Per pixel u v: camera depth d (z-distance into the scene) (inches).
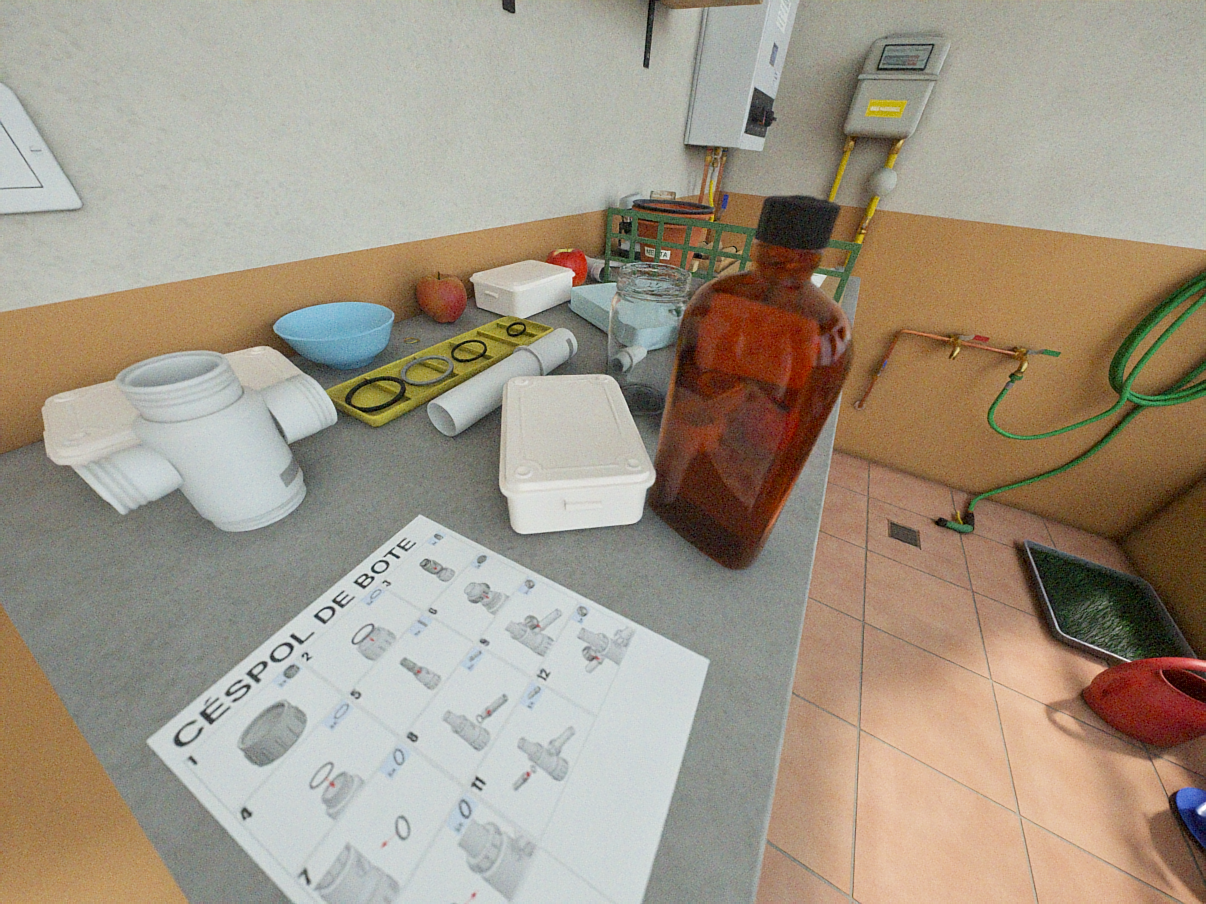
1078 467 59.46
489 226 26.40
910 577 53.90
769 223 6.80
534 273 25.27
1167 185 43.11
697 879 6.10
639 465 10.65
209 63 13.47
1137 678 38.83
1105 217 46.37
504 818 6.50
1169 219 44.17
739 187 62.85
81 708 7.32
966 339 56.46
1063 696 42.61
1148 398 50.27
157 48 12.43
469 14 20.44
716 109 43.93
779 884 30.32
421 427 14.94
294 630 8.69
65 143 11.60
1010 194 49.17
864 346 65.43
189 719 7.29
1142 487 56.93
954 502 66.63
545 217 30.81
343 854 6.06
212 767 6.77
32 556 9.71
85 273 12.76
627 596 9.89
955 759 37.47
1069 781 36.56
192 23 12.85
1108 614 49.15
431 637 8.76
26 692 14.87
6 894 16.34
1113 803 35.42
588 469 10.45
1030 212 49.10
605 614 9.45
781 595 10.17
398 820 6.40
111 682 7.69
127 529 10.52
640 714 7.83
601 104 31.87
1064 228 48.37
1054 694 42.73
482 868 6.04
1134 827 34.14
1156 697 37.51
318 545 10.51
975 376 60.13
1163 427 52.77
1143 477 56.33
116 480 8.37
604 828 6.48
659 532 11.59
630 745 7.41
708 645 9.03
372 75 17.71
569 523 11.06
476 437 14.66
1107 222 46.48
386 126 18.93
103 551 9.95
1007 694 42.46
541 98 26.42
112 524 10.62
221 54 13.64
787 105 55.20
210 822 6.25
